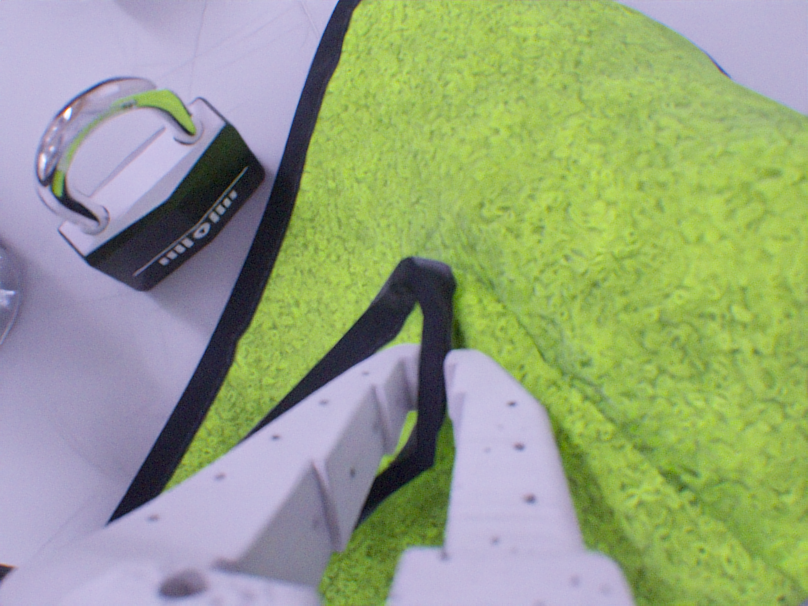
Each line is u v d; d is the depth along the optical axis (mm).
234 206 166
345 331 153
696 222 93
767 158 92
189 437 154
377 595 126
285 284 160
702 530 97
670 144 102
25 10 188
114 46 183
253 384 156
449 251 132
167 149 142
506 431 90
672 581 100
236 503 82
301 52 178
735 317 90
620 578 53
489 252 118
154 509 82
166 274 166
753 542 100
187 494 84
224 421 155
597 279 103
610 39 129
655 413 103
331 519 94
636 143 106
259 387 155
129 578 56
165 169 141
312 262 159
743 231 89
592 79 120
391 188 145
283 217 163
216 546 74
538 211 110
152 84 122
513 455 85
